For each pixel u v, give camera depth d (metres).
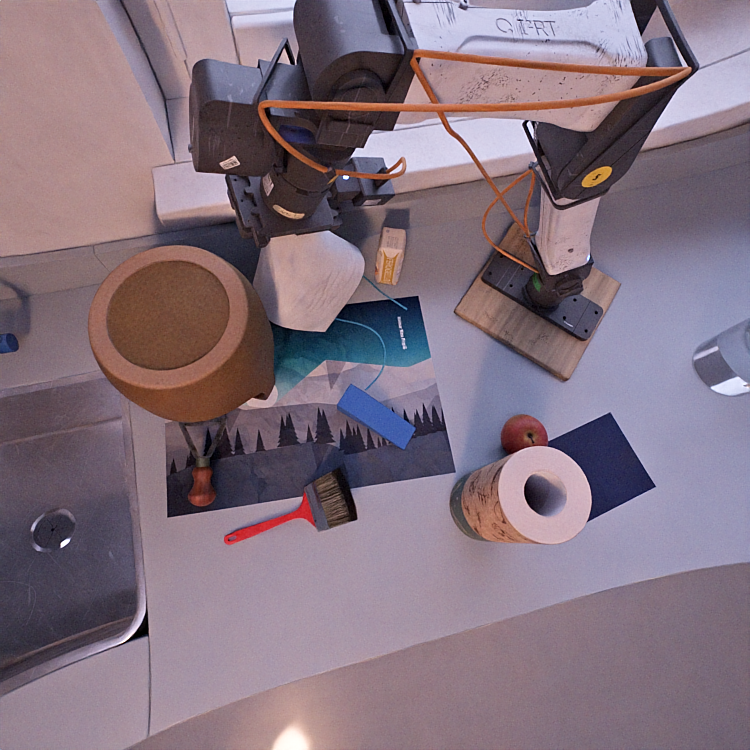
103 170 0.599
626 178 0.864
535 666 1.437
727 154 0.885
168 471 0.692
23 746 0.595
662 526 0.705
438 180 0.654
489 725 1.385
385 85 0.307
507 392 0.759
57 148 0.560
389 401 0.743
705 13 0.728
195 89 0.316
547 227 0.572
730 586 1.546
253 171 0.357
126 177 0.617
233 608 0.640
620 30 0.355
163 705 0.603
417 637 0.640
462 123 0.658
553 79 0.347
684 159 0.858
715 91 0.690
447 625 0.647
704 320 0.820
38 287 0.753
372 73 0.294
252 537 0.669
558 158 0.435
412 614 0.649
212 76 0.312
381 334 0.780
